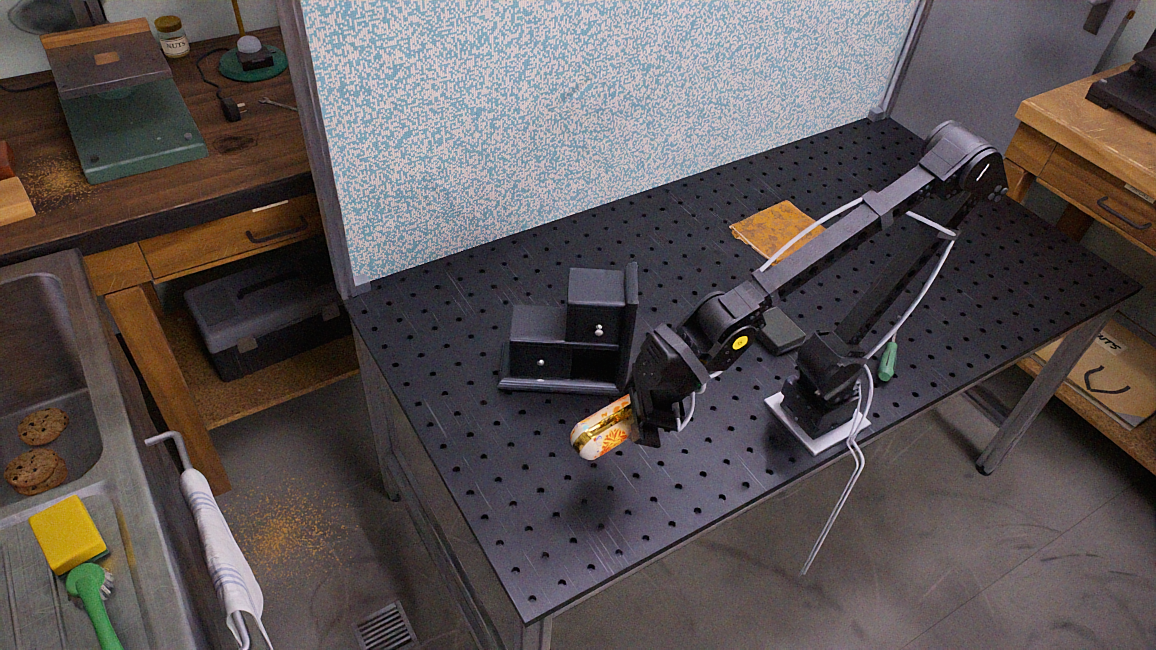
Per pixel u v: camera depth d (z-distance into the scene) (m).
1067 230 2.598
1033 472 2.323
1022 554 2.138
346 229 1.545
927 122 2.738
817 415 1.393
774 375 1.546
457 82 1.463
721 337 1.093
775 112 1.996
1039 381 2.037
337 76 1.335
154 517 1.077
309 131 1.340
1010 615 2.017
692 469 1.387
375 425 1.892
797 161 2.050
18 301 1.396
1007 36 2.400
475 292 1.656
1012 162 2.090
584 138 1.716
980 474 2.308
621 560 1.262
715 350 1.093
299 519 2.086
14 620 0.978
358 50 1.325
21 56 1.781
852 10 1.900
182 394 1.838
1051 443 2.400
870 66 2.077
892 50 2.082
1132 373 2.320
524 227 1.796
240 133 1.696
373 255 1.622
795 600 2.012
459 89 1.475
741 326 1.097
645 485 1.360
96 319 1.314
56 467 1.434
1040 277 1.791
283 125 1.725
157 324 1.685
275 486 2.149
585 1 1.494
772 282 1.109
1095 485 2.304
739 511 1.393
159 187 1.557
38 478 1.402
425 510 1.874
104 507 1.091
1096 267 1.826
